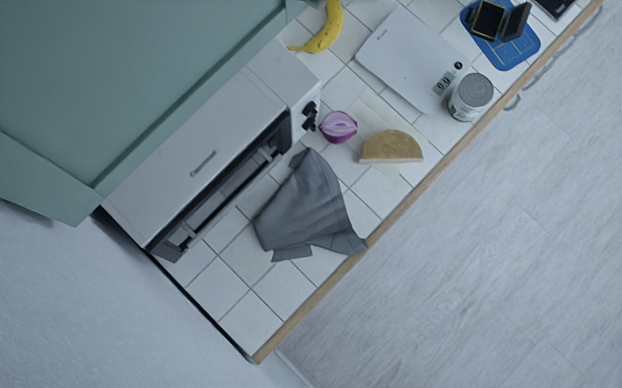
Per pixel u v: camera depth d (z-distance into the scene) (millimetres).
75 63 547
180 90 766
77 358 473
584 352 2189
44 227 747
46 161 619
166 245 1158
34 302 495
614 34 2415
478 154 2323
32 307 481
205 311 1428
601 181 2305
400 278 2238
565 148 2328
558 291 2230
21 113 538
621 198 2293
